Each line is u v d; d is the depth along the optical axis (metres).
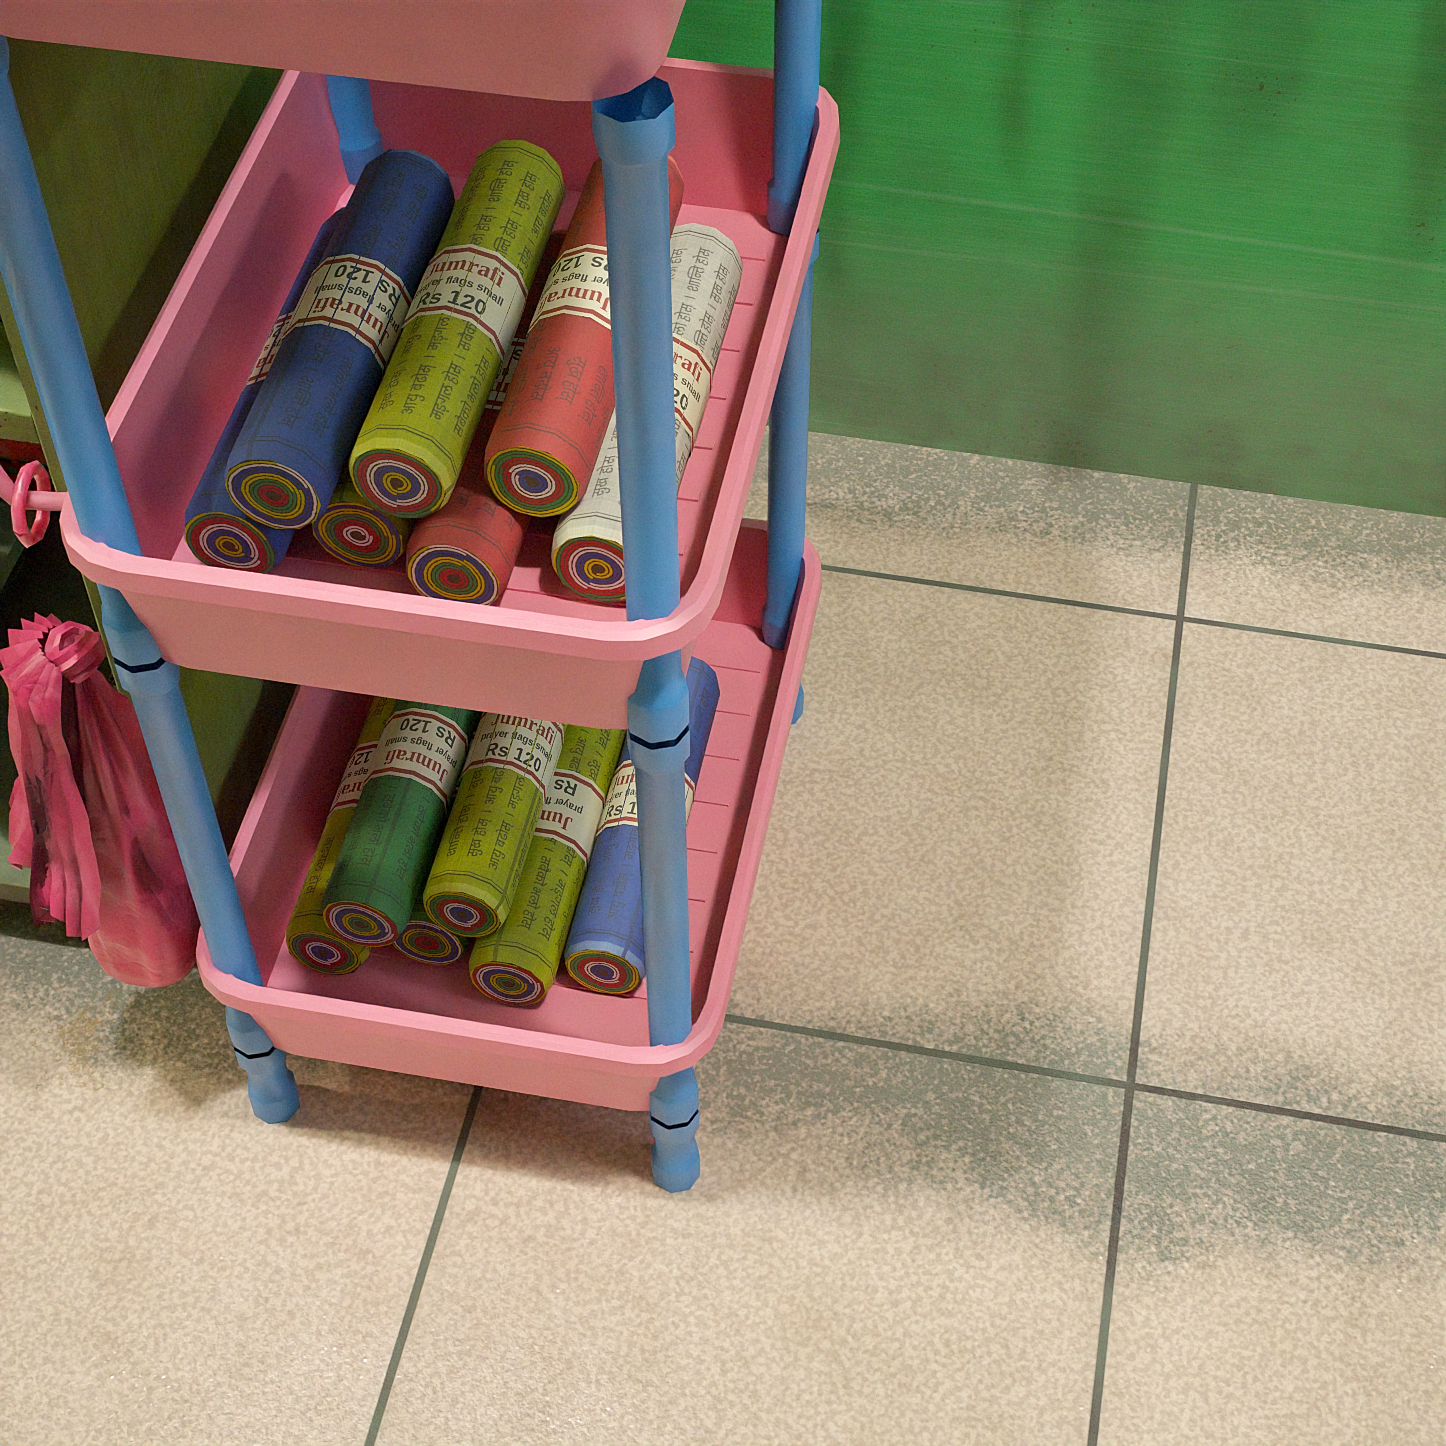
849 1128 1.249
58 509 0.950
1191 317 1.447
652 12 0.700
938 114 1.371
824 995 1.302
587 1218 1.217
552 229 1.140
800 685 1.413
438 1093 1.263
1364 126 1.321
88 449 0.877
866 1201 1.222
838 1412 1.151
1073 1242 1.207
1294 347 1.449
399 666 0.937
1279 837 1.369
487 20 0.695
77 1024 1.291
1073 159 1.376
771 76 1.101
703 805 1.299
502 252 1.011
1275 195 1.367
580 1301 1.188
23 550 1.387
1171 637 1.466
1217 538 1.520
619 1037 1.206
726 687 1.353
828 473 1.558
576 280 1.000
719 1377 1.162
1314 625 1.472
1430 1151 1.240
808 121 1.090
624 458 0.827
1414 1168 1.233
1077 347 1.483
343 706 1.306
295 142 1.104
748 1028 1.288
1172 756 1.407
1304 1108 1.256
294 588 0.898
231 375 1.052
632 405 0.805
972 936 1.326
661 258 0.760
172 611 0.934
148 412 0.978
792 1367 1.165
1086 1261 1.201
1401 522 1.528
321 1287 1.193
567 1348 1.172
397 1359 1.168
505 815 1.198
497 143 1.056
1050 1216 1.217
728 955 1.151
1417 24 1.267
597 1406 1.153
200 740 1.194
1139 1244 1.207
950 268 1.455
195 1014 1.295
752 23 1.348
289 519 0.957
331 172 1.147
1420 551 1.512
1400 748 1.410
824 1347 1.172
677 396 1.010
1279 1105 1.257
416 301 0.997
